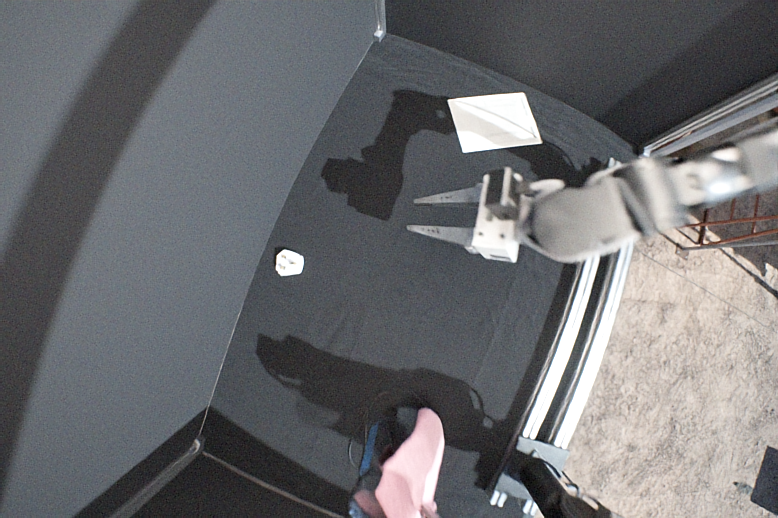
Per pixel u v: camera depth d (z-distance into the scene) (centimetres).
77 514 20.8
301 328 45.4
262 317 45.4
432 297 46.3
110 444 23.4
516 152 49.0
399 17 45.9
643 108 41.7
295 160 44.6
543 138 49.4
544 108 50.1
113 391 22.4
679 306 119.5
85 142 13.9
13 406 13.8
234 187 31.9
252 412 43.8
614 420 113.9
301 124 41.0
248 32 22.6
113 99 14.5
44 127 11.5
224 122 25.5
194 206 26.3
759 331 119.4
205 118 22.9
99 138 14.7
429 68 50.3
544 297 46.7
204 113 22.5
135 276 21.7
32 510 16.3
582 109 49.3
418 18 44.7
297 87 35.1
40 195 12.5
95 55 12.4
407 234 47.1
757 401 115.7
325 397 44.4
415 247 47.0
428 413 39.2
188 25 16.9
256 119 30.2
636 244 121.9
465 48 47.8
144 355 25.5
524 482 38.2
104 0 11.5
